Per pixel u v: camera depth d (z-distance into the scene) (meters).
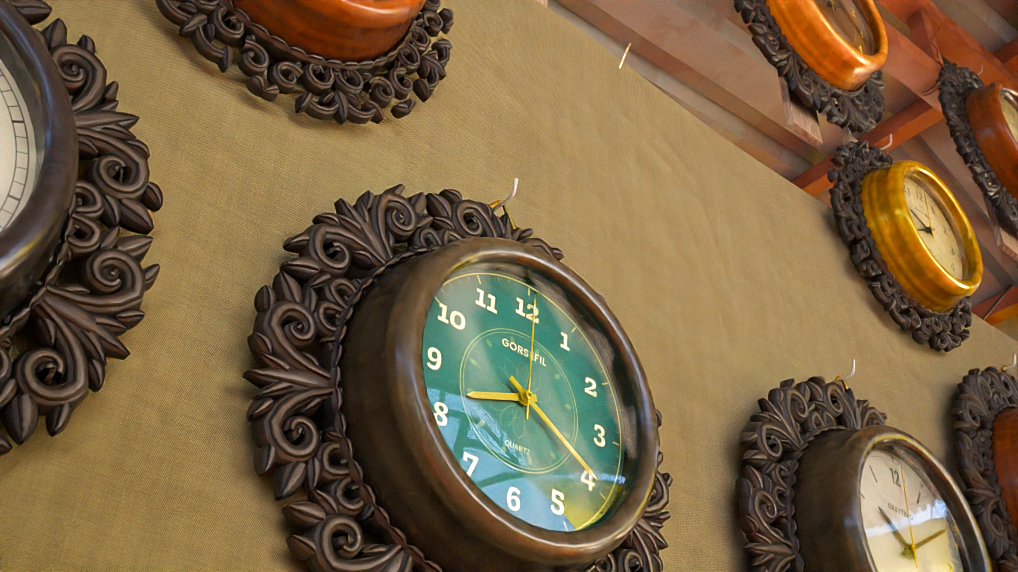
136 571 0.538
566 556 0.631
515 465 0.663
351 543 0.599
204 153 0.692
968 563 0.969
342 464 0.618
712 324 1.001
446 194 0.781
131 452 0.565
